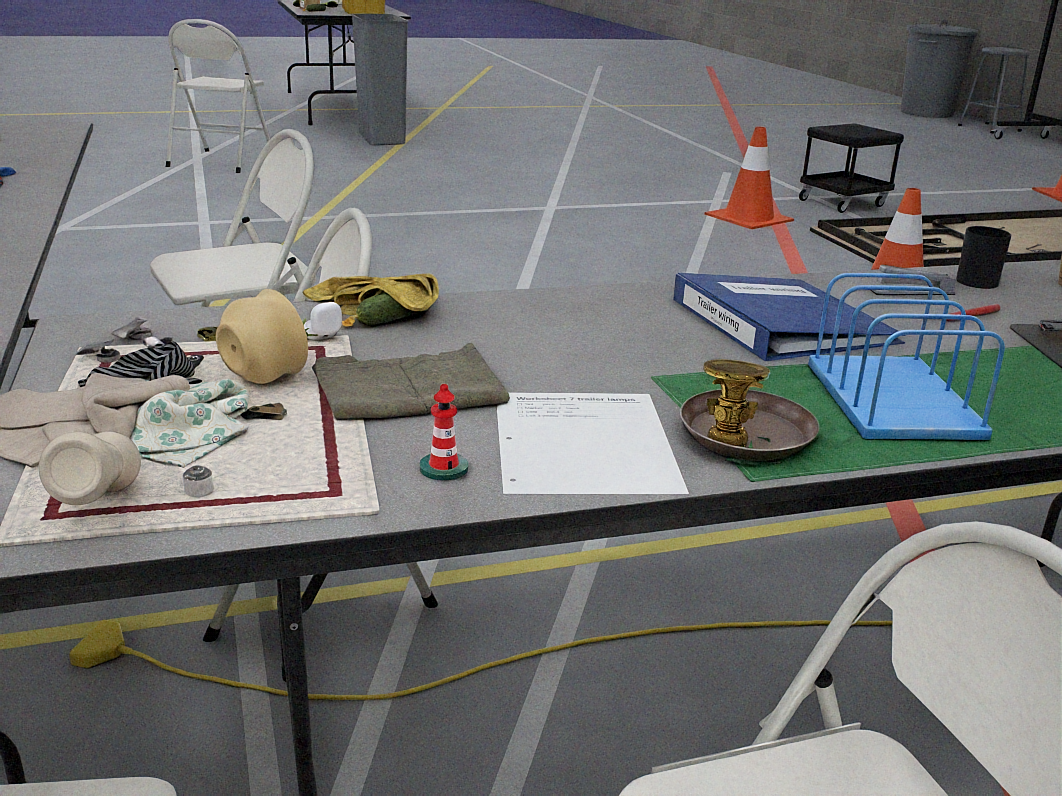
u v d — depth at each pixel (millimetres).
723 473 1244
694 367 1542
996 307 1822
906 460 1292
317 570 1125
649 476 1229
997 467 1303
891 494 1315
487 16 15983
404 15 6939
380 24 6298
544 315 1721
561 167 6221
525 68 10405
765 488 1216
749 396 1399
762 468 1258
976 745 1042
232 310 1368
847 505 1302
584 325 1685
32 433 1247
